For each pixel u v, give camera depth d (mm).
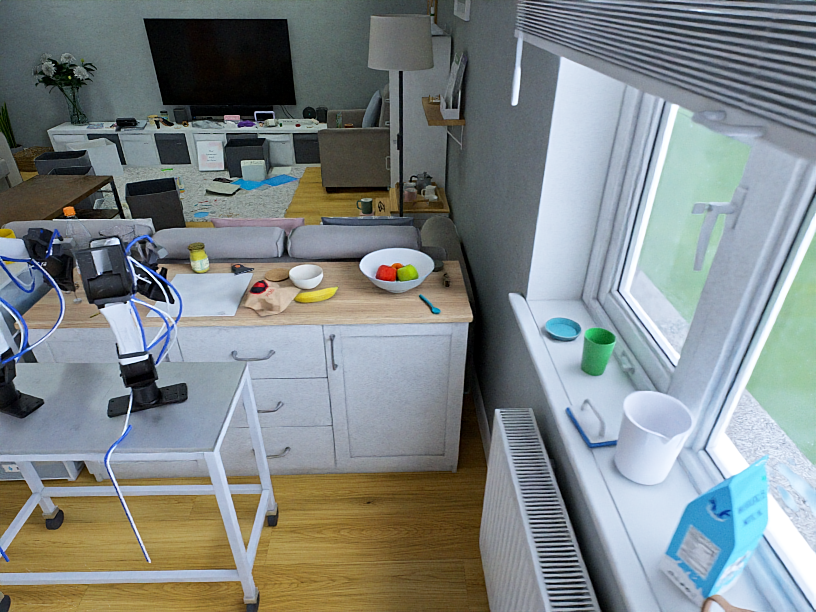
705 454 1015
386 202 3594
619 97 1294
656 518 946
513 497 1228
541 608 1003
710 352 955
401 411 1984
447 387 1928
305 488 2125
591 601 984
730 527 725
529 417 1413
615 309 1401
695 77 527
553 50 957
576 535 1184
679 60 542
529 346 1399
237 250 2059
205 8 5325
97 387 1493
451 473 2193
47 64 5241
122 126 5472
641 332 1277
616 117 1320
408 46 2562
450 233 2798
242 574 1590
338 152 4869
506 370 1889
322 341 1790
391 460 2112
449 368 1880
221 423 1373
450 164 3543
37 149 5869
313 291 1806
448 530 1965
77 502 2063
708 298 988
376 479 2165
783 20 420
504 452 1318
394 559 1865
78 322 1705
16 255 1478
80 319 1721
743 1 448
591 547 1095
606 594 1020
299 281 1852
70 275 1726
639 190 1289
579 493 1161
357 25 5452
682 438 926
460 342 1812
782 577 807
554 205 1439
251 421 1695
